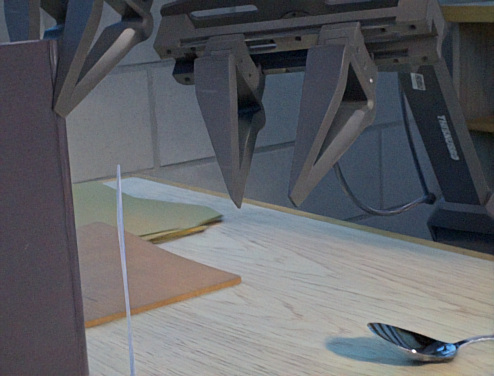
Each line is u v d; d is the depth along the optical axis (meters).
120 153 1.884
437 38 0.506
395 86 2.318
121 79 1.862
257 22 0.524
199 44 0.536
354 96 0.517
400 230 2.399
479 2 2.304
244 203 1.016
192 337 0.651
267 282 0.757
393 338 0.605
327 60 0.482
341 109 0.510
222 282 0.749
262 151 2.101
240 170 0.501
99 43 0.571
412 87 0.926
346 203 2.274
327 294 0.722
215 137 0.498
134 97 1.886
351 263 0.794
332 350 0.617
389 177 2.349
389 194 2.357
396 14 0.492
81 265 0.810
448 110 0.924
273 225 0.923
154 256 0.824
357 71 0.498
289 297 0.720
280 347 0.626
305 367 0.593
